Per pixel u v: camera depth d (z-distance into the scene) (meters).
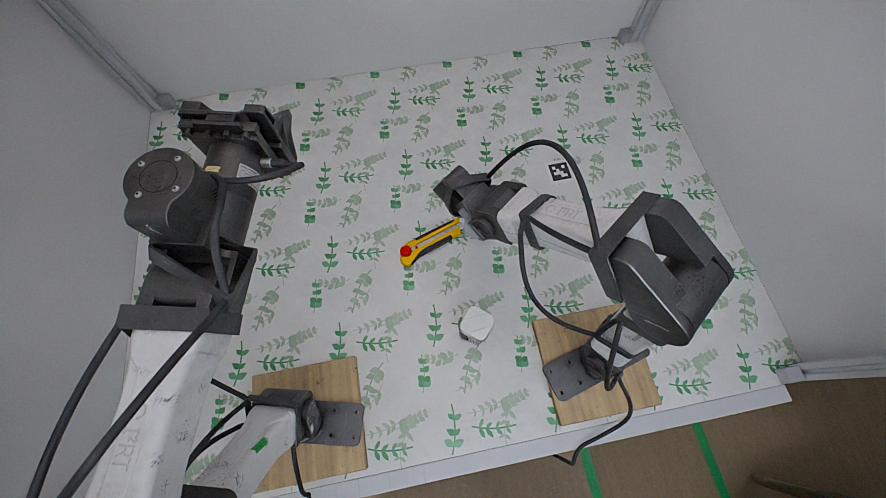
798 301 0.753
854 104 0.603
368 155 0.939
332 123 0.972
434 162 0.932
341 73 1.020
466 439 0.716
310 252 0.848
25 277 0.601
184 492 0.408
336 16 0.874
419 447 0.711
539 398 0.742
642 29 1.044
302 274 0.829
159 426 0.320
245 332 0.785
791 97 0.697
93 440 0.666
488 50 1.043
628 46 1.071
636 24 1.044
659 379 0.756
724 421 1.532
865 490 1.449
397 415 0.730
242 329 0.787
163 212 0.316
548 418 0.730
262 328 0.788
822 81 0.642
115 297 0.767
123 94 0.894
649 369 0.747
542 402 0.740
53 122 0.699
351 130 0.965
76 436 0.637
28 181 0.633
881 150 0.580
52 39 0.728
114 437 0.259
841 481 1.459
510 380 0.754
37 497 0.292
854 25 0.585
